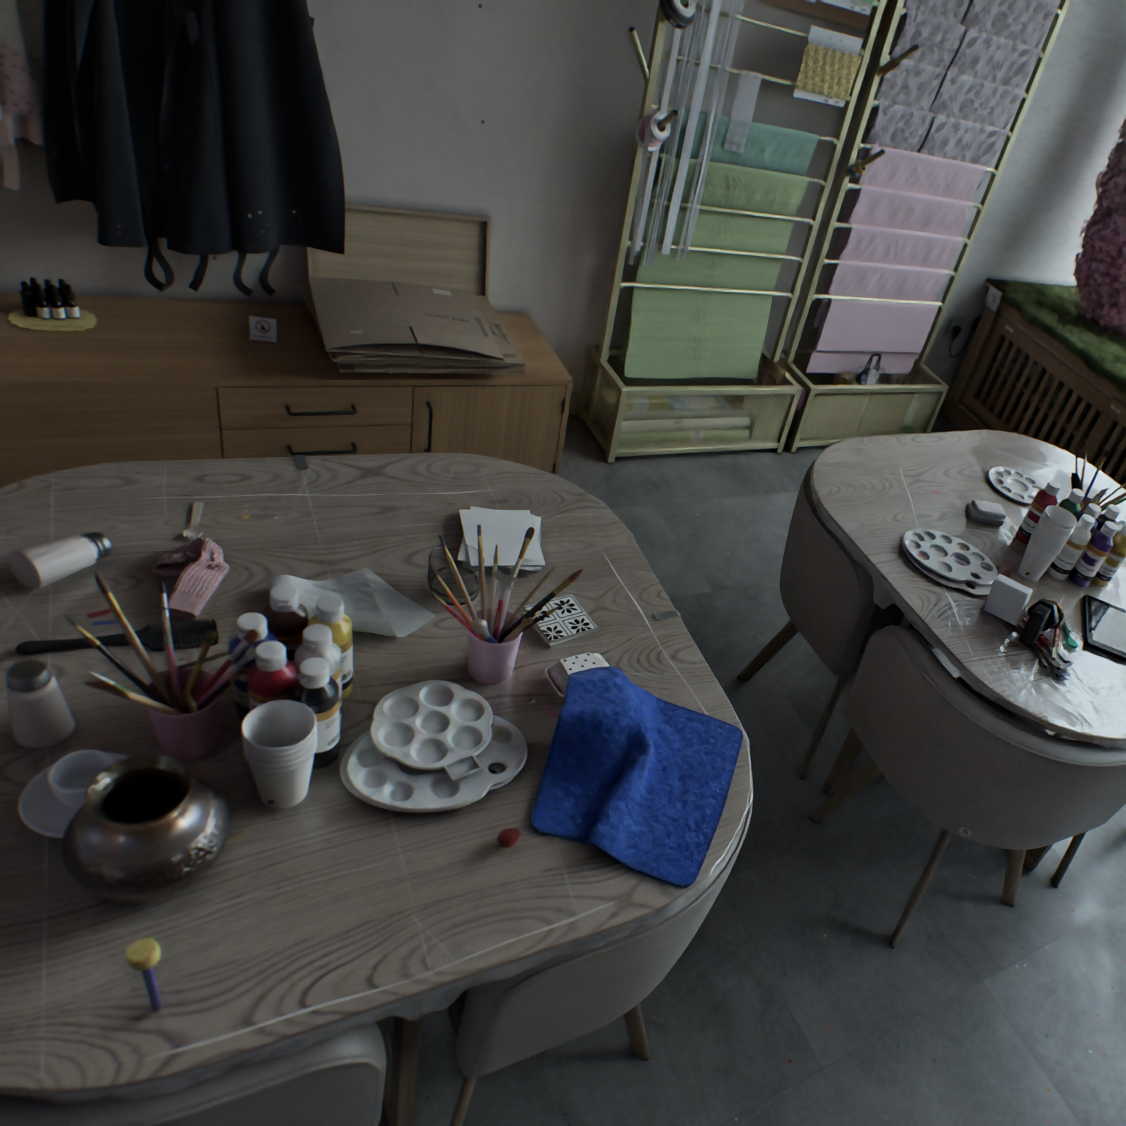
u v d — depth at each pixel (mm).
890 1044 1949
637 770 1300
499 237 2890
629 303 3288
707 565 3011
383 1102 1585
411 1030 1285
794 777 2432
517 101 2662
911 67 3110
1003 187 3871
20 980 916
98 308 2375
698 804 1327
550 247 2999
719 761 1402
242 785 1143
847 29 3051
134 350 2290
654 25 2725
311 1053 978
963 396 4391
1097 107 3858
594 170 2911
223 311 2541
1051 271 4380
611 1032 1791
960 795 1826
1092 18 3547
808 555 2133
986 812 1830
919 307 3872
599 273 3150
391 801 1168
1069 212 4182
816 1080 1843
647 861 1232
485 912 1115
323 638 1148
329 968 1012
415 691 1298
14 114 2041
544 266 3030
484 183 2761
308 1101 1008
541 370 2829
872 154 3255
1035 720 1734
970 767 1774
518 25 2538
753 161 3044
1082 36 3578
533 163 2798
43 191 2234
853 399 3755
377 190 2620
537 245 2971
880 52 3021
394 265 2744
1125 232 3767
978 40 3181
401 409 2612
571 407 3430
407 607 1448
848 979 2034
